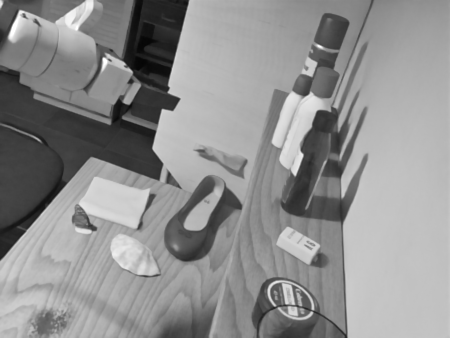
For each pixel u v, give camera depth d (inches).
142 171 114.31
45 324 34.08
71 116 128.43
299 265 24.27
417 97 22.33
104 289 37.80
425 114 20.59
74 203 45.50
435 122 19.19
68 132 121.60
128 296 37.73
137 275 39.72
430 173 18.07
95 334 34.29
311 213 28.27
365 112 31.65
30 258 38.81
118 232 43.49
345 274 24.54
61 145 116.15
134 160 117.44
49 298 36.01
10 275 37.00
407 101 23.61
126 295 37.77
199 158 50.84
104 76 26.46
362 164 28.18
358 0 42.52
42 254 39.43
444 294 14.23
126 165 114.96
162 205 48.05
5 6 24.08
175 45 127.09
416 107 22.02
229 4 45.27
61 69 25.23
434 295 14.80
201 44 47.07
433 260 15.60
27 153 77.76
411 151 20.82
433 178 17.65
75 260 39.65
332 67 34.07
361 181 27.21
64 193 46.39
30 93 134.07
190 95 48.94
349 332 21.21
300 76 32.69
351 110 36.38
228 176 50.68
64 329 34.10
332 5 43.15
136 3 117.04
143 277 39.68
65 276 38.05
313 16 43.82
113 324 35.30
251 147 49.08
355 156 30.49
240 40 46.05
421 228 17.29
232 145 49.51
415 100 22.47
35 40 24.22
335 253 25.67
